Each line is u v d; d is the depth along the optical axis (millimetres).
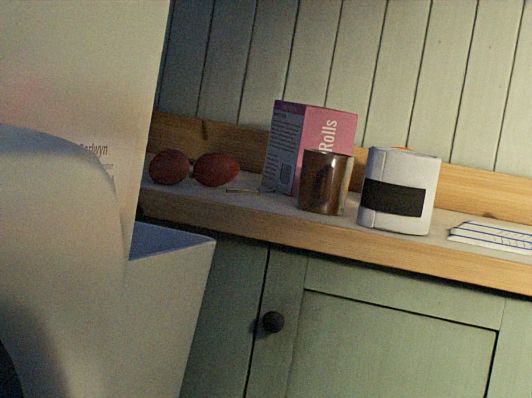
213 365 1873
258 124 2504
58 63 720
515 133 2346
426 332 1778
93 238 700
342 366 1819
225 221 1829
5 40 658
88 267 699
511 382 1735
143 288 1373
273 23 2485
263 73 2496
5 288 616
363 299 1797
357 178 2426
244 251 1850
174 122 2540
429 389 1780
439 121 2390
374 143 2432
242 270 1852
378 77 2424
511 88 2345
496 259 1709
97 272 713
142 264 1352
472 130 2371
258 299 1847
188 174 2064
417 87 2402
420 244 1741
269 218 1807
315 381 1833
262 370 1849
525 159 2342
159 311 1439
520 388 1731
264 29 2492
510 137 2349
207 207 1836
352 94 2442
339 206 1923
